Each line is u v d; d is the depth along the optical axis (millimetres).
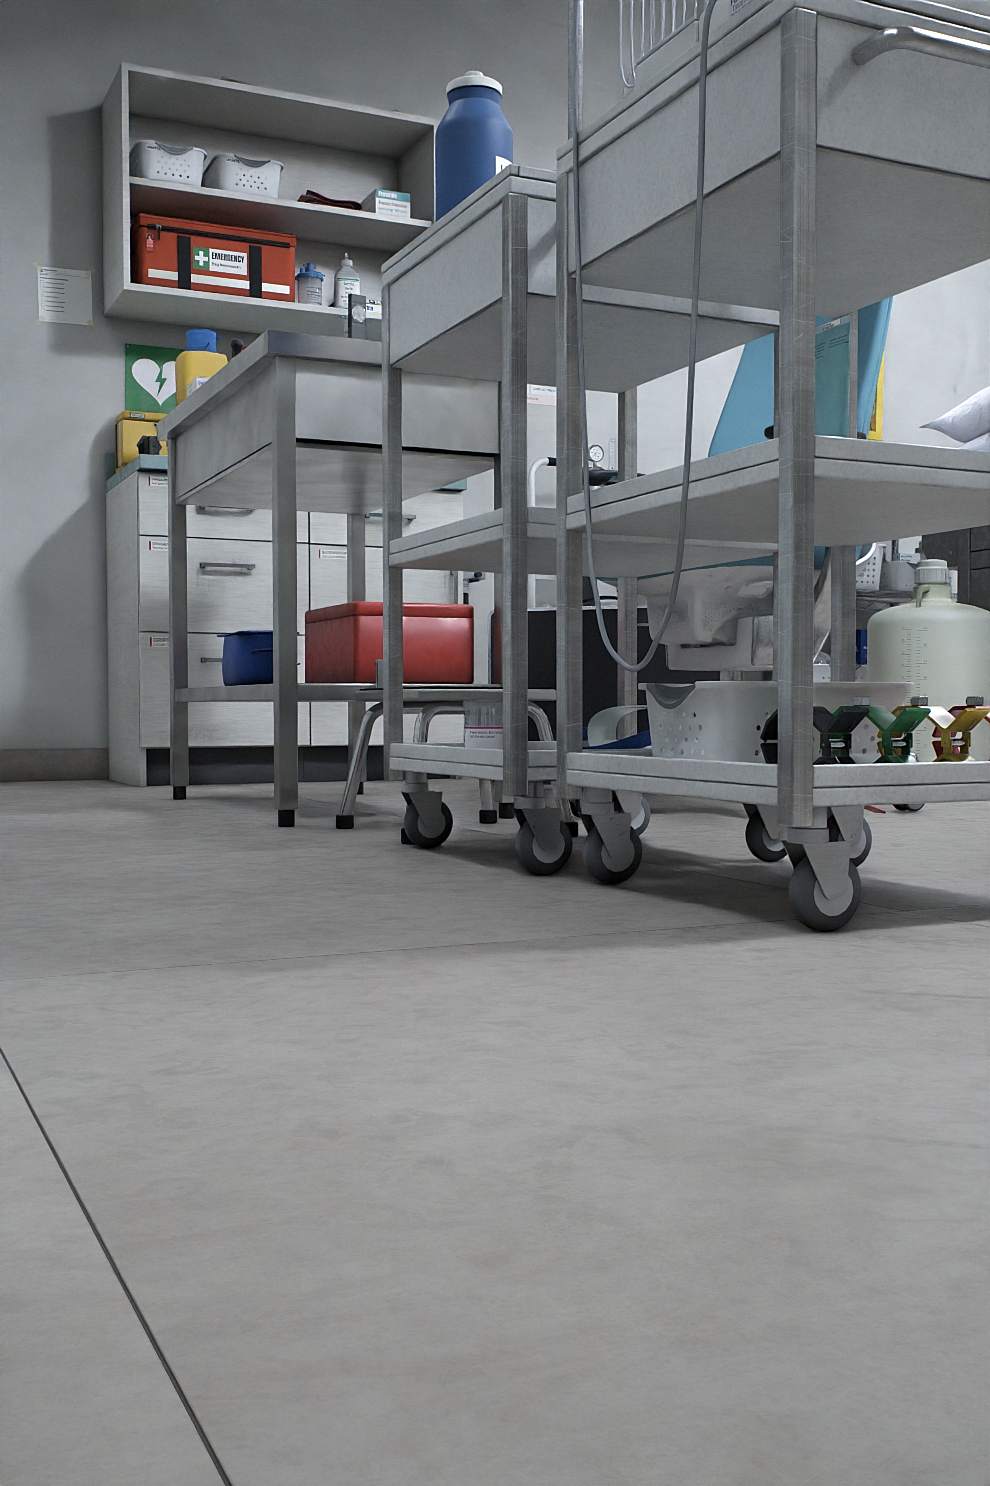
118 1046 895
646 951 1239
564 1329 487
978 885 1690
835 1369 457
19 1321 494
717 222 1484
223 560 3868
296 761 2530
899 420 5406
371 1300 511
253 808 2999
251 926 1384
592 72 4825
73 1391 444
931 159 1342
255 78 4349
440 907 1513
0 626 4088
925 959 1197
